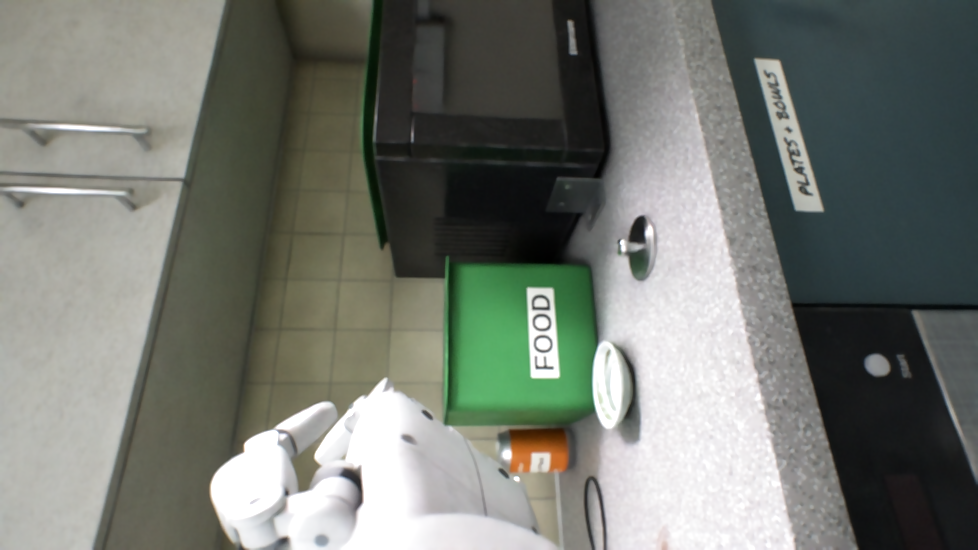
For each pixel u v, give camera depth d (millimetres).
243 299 921
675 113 474
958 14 577
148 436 623
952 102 524
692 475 433
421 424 188
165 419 661
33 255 642
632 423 569
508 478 211
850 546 313
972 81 538
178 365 692
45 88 736
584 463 751
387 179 672
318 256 1030
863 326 400
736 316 373
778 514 324
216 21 815
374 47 732
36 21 779
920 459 363
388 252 1048
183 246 702
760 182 462
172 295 674
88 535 535
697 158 432
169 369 669
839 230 450
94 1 805
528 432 812
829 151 484
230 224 859
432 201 723
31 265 637
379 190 771
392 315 998
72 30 780
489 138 621
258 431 893
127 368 601
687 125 451
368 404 207
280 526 148
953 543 343
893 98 519
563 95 658
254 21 958
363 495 162
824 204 459
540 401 656
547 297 705
